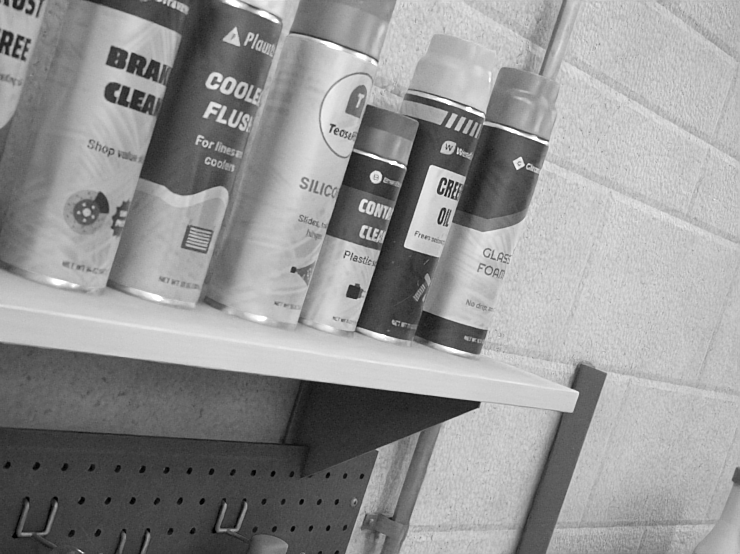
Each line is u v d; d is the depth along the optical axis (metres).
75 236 0.740
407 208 1.004
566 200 1.398
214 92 0.800
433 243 1.016
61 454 0.929
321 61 0.860
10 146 0.849
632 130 1.460
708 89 1.569
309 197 0.872
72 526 0.959
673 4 1.449
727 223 1.727
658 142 1.515
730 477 2.015
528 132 1.068
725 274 1.771
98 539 0.983
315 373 0.832
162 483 1.018
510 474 1.485
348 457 1.122
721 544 1.517
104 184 0.741
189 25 0.801
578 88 1.348
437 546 1.411
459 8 1.161
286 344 0.817
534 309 1.416
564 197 1.393
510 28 1.230
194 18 0.800
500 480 1.472
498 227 1.075
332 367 0.843
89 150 0.733
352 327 0.965
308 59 0.862
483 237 1.074
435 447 1.348
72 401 0.955
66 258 0.740
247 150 1.013
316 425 1.146
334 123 0.868
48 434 0.915
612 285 1.535
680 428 1.812
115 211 0.753
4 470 0.894
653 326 1.651
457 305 1.079
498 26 1.214
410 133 0.950
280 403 1.137
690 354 1.763
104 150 0.736
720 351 1.838
